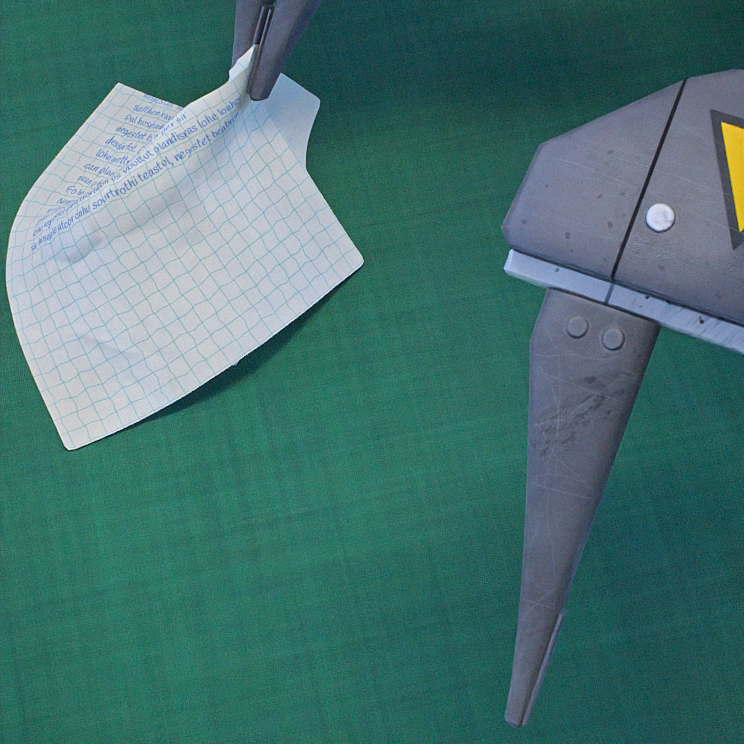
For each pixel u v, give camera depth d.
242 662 0.452
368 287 0.497
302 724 0.446
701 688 0.454
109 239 0.470
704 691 0.453
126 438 0.476
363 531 0.467
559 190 0.339
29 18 0.529
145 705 0.446
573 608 0.461
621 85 0.527
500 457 0.477
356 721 0.447
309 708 0.448
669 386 0.488
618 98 0.526
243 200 0.484
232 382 0.483
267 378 0.484
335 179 0.511
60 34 0.527
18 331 0.486
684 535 0.470
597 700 0.451
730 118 0.332
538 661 0.348
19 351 0.485
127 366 0.477
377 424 0.480
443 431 0.480
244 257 0.482
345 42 0.530
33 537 0.463
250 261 0.482
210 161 0.475
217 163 0.477
